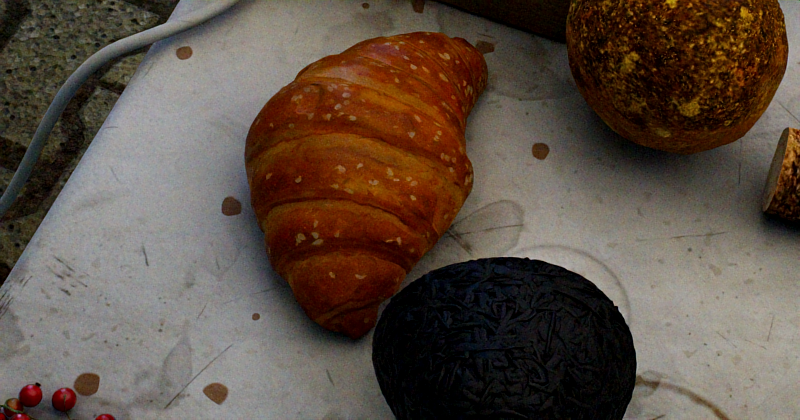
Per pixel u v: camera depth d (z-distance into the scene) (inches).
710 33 21.37
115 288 21.40
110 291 21.36
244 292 21.60
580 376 18.44
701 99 21.55
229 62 23.98
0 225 54.24
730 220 23.31
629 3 21.66
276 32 24.44
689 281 22.57
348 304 20.73
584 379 18.48
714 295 22.48
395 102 21.43
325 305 20.68
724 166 23.90
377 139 21.05
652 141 22.33
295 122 21.17
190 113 23.31
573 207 23.11
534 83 24.44
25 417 19.50
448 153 21.48
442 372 18.08
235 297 21.53
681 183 23.61
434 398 18.01
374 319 21.16
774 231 23.28
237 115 23.39
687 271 22.67
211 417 20.43
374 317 21.15
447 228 21.81
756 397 21.56
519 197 23.10
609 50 21.79
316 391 20.83
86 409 20.29
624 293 22.32
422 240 21.26
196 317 21.28
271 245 21.01
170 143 22.95
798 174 22.39
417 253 21.28
